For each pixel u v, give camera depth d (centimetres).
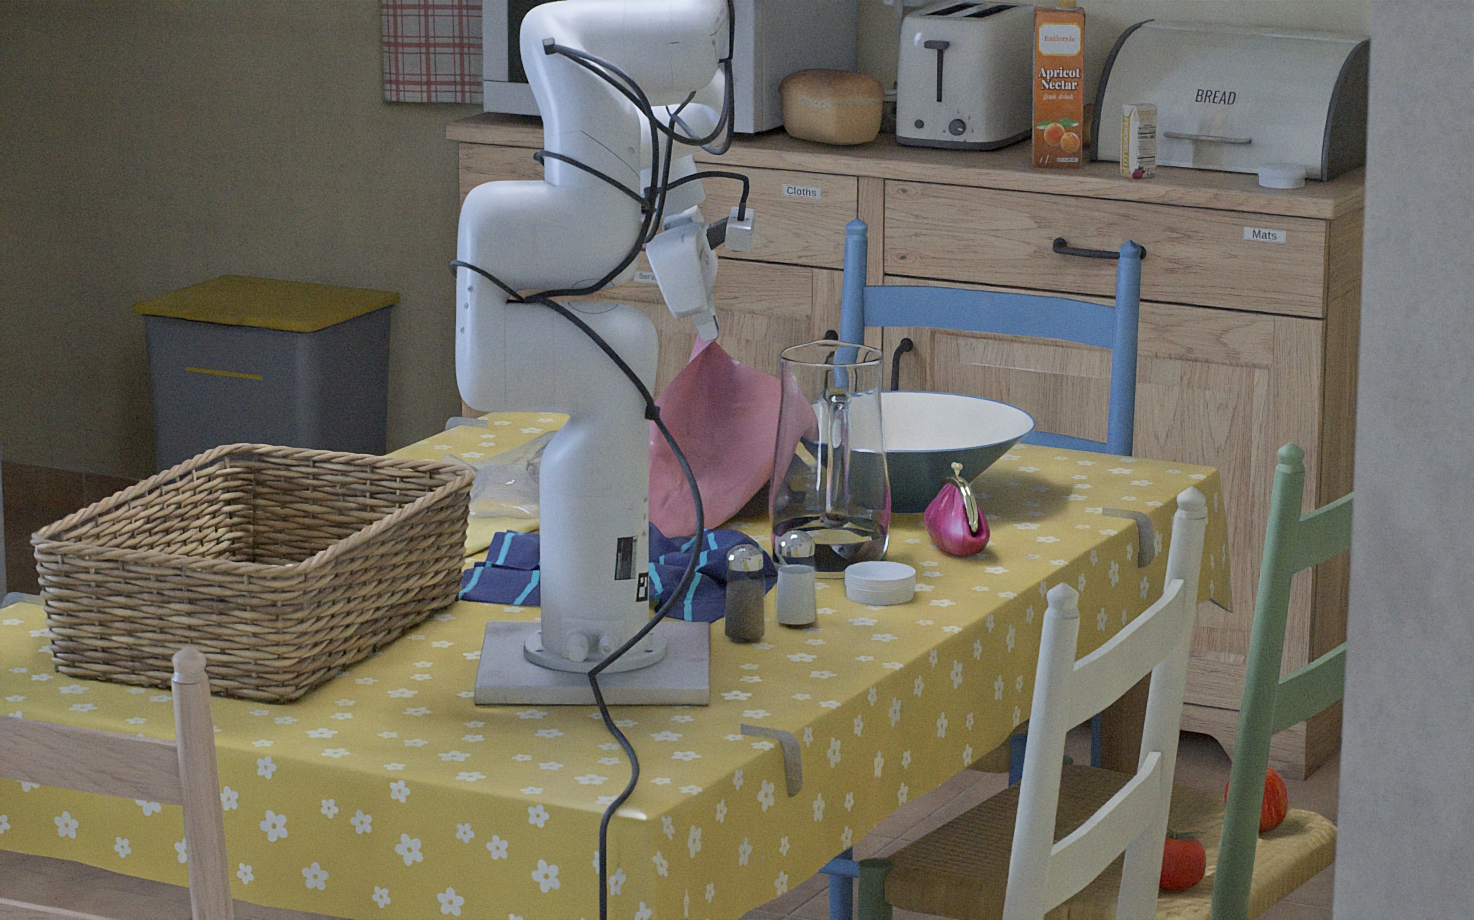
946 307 465.3
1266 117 549.1
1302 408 541.4
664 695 337.9
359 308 638.4
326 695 340.6
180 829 329.9
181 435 643.6
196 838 296.3
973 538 381.8
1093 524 398.1
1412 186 212.3
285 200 662.6
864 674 347.4
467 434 435.3
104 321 685.6
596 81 341.3
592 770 321.0
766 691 342.4
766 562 380.2
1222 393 546.5
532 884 314.5
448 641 356.9
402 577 355.2
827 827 337.4
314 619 338.6
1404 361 214.6
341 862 323.0
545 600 344.1
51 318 690.9
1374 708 219.8
